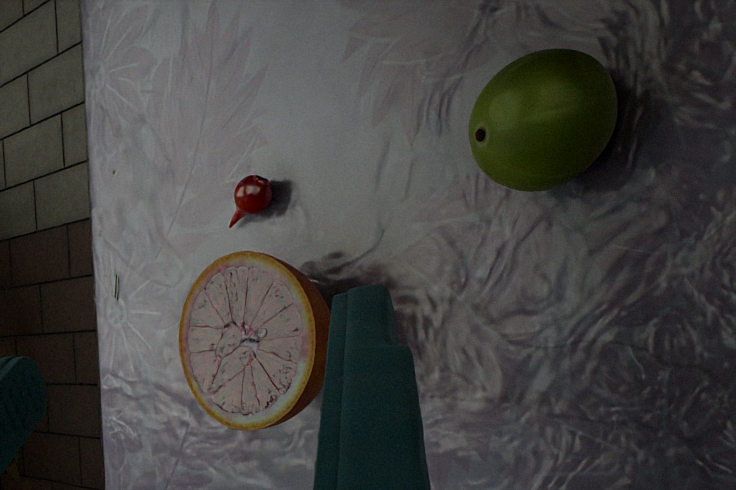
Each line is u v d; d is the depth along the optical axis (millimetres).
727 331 200
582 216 222
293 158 297
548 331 233
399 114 262
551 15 222
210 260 336
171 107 343
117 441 401
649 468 217
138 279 373
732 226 197
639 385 217
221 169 325
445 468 264
